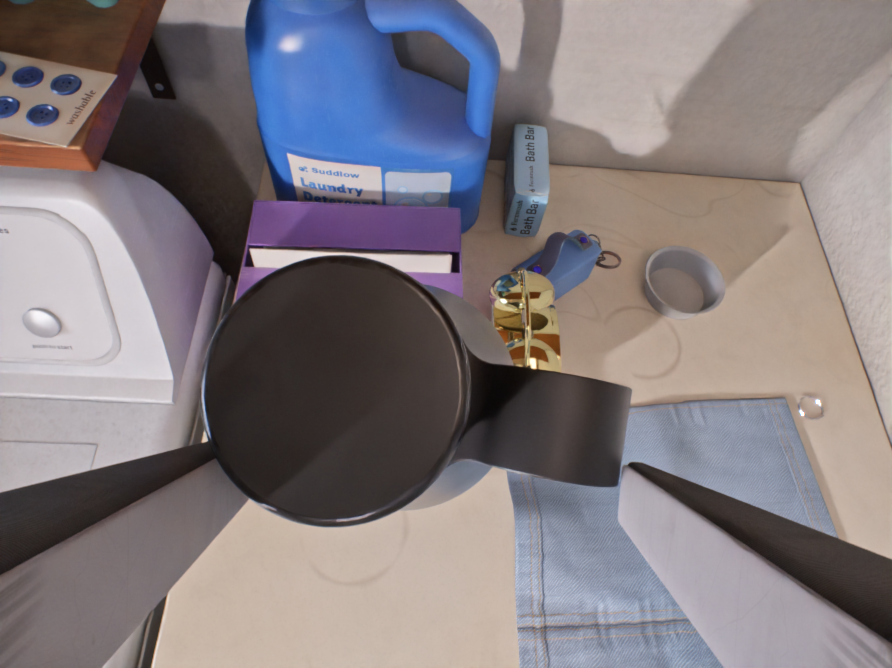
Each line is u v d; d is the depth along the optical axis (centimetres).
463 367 9.8
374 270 10.0
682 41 52.9
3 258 41.6
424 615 43.3
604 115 60.2
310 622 42.4
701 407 53.0
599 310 57.3
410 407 9.7
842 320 59.3
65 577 6.1
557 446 11.8
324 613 42.8
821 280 61.5
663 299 58.1
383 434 9.7
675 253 58.6
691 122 60.9
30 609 5.6
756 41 52.8
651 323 57.1
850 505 50.2
